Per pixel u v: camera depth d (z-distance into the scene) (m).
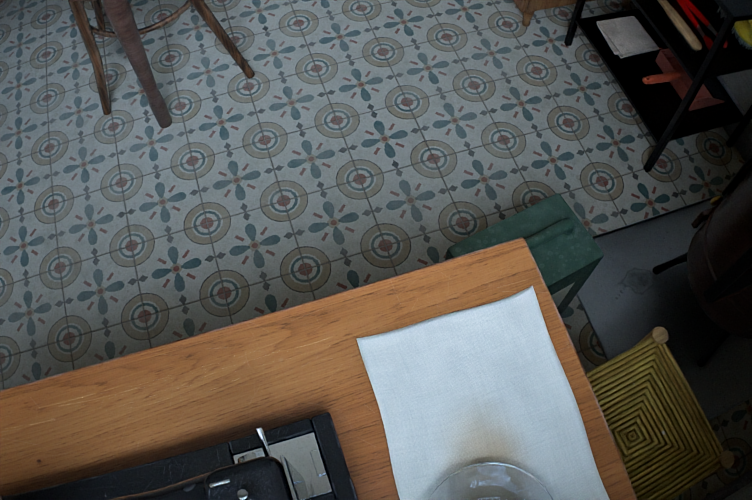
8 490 0.625
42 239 1.642
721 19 1.433
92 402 0.670
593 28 1.754
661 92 1.648
